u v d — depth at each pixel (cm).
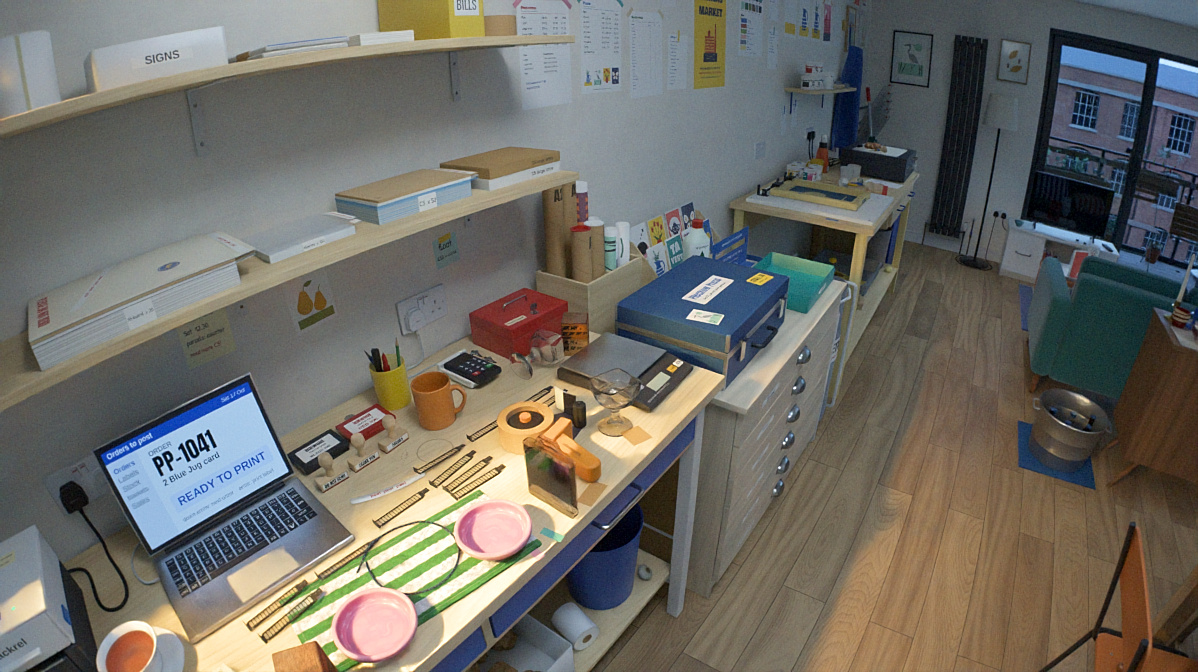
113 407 79.8
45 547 59.9
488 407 120.2
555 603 152.7
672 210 213.9
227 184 89.4
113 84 54.5
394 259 126.2
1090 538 174.1
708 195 249.6
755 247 315.9
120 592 69.5
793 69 300.8
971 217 451.4
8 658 43.4
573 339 136.8
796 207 252.3
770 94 280.8
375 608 72.7
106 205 71.8
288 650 56.9
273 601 73.3
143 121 73.1
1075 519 184.5
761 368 150.9
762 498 184.8
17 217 59.5
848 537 193.7
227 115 85.4
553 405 120.6
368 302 123.3
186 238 84.2
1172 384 162.7
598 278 156.4
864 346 320.1
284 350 108.4
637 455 105.7
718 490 152.5
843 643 154.3
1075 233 392.9
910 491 212.0
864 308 320.3
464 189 112.5
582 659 136.1
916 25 413.3
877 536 192.6
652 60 187.1
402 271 129.0
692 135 223.8
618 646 159.6
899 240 370.1
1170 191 426.0
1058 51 351.1
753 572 183.1
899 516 200.4
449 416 113.2
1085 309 230.5
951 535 188.3
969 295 384.6
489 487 98.2
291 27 89.5
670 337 144.1
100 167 69.2
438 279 138.8
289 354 109.6
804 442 221.1
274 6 85.2
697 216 228.0
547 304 144.9
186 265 71.1
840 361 254.7
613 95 175.2
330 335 117.1
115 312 60.6
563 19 147.1
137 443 75.2
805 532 197.8
